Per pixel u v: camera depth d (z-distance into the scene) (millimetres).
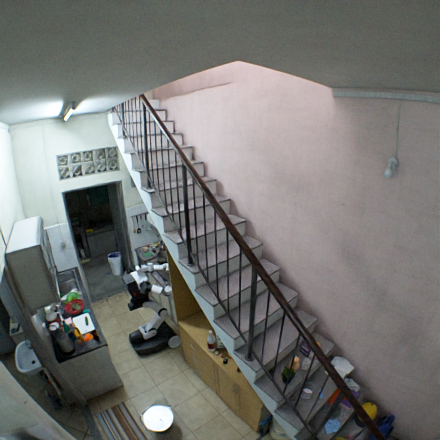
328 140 1736
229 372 2043
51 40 496
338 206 1807
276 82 1943
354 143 1584
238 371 2039
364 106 1449
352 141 1591
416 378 1431
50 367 1739
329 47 739
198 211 2511
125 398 2328
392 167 1355
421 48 536
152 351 3024
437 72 709
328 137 1729
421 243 1352
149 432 1947
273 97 2013
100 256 5590
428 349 1354
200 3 458
